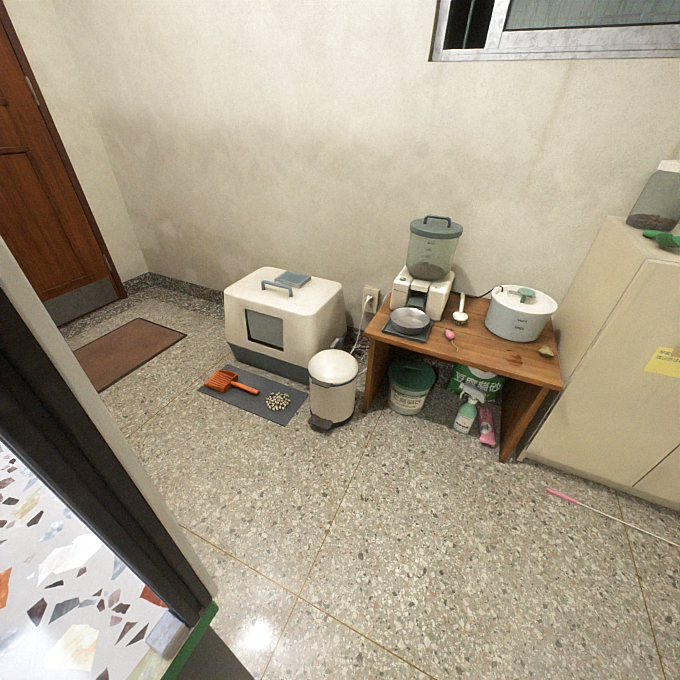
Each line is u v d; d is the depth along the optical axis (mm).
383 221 1294
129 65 1390
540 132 952
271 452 1158
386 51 1000
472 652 743
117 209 1852
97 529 132
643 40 818
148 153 1605
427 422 1291
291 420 1279
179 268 1989
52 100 1467
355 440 1211
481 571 875
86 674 209
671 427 848
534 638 766
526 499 1043
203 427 1239
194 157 1505
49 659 214
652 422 862
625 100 848
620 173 928
